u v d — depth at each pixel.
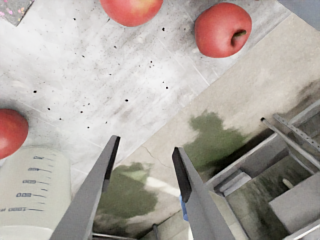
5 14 0.189
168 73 0.283
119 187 1.776
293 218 1.244
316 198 1.223
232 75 1.357
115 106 0.291
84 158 0.337
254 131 1.841
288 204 1.304
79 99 0.268
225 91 1.430
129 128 0.325
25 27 0.203
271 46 1.301
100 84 0.264
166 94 0.304
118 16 0.175
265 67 1.398
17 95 0.242
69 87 0.254
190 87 0.309
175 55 0.269
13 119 0.225
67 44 0.223
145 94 0.293
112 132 0.320
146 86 0.286
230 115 1.606
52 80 0.243
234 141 1.848
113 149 0.079
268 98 1.611
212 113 1.532
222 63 0.299
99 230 2.153
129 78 0.270
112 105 0.289
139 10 0.168
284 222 1.264
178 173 0.082
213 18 0.204
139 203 2.045
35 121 0.270
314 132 1.872
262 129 1.858
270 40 1.270
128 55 0.250
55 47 0.221
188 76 0.296
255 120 1.742
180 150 0.094
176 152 0.092
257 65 1.366
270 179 1.929
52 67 0.233
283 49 1.345
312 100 1.802
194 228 0.060
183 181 0.073
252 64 1.348
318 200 1.211
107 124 0.307
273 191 1.855
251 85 1.467
